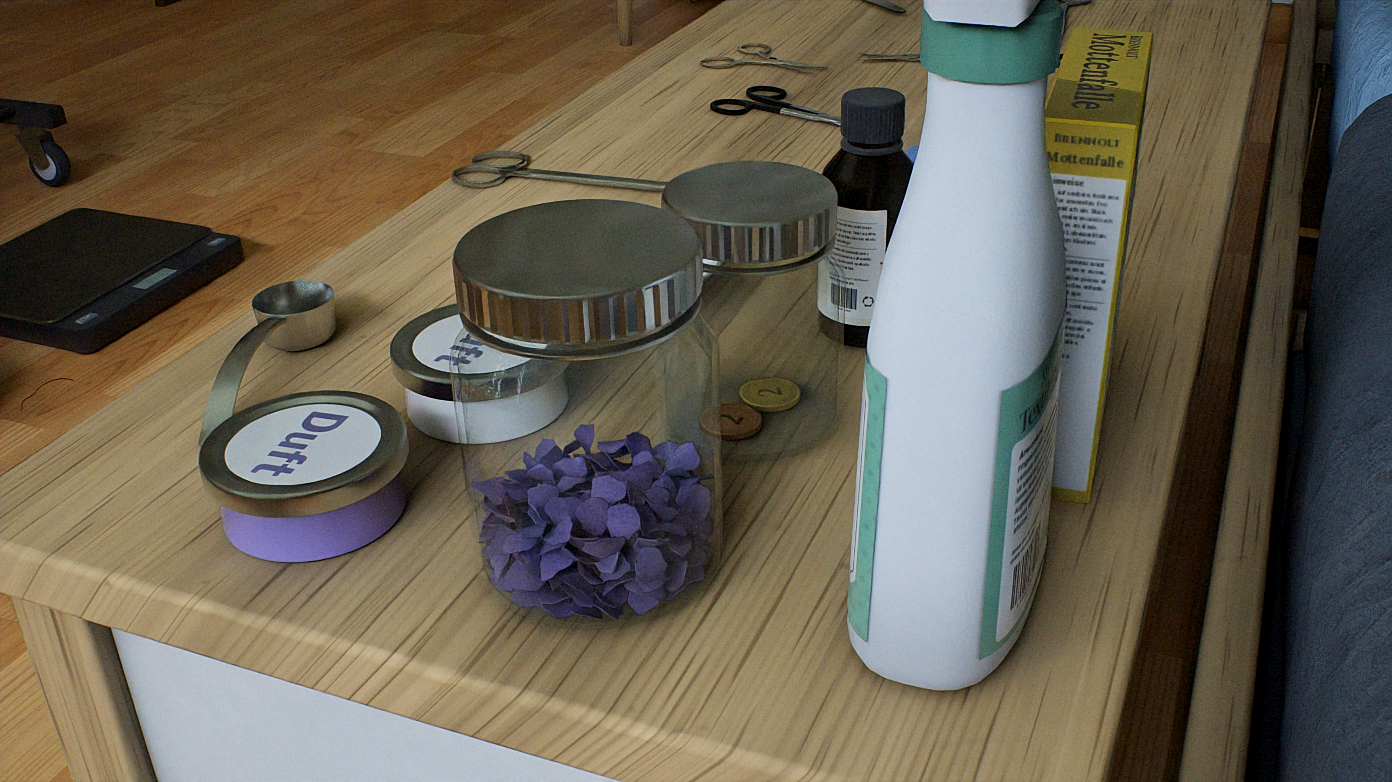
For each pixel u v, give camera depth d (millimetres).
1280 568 671
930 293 361
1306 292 1623
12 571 495
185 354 616
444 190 781
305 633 445
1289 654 516
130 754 549
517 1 3045
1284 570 592
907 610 397
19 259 1782
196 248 1805
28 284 1712
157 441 551
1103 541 474
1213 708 500
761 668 423
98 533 496
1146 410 549
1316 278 724
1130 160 431
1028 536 402
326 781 516
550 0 3043
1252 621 542
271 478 471
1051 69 353
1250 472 634
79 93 2558
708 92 924
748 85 935
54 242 1827
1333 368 517
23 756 1045
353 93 2492
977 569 387
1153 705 1060
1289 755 428
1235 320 1616
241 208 2019
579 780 457
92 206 2048
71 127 2382
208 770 545
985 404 364
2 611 1202
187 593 464
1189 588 1183
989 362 360
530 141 849
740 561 471
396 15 2974
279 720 510
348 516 475
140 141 2301
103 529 498
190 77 2620
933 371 363
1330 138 1030
